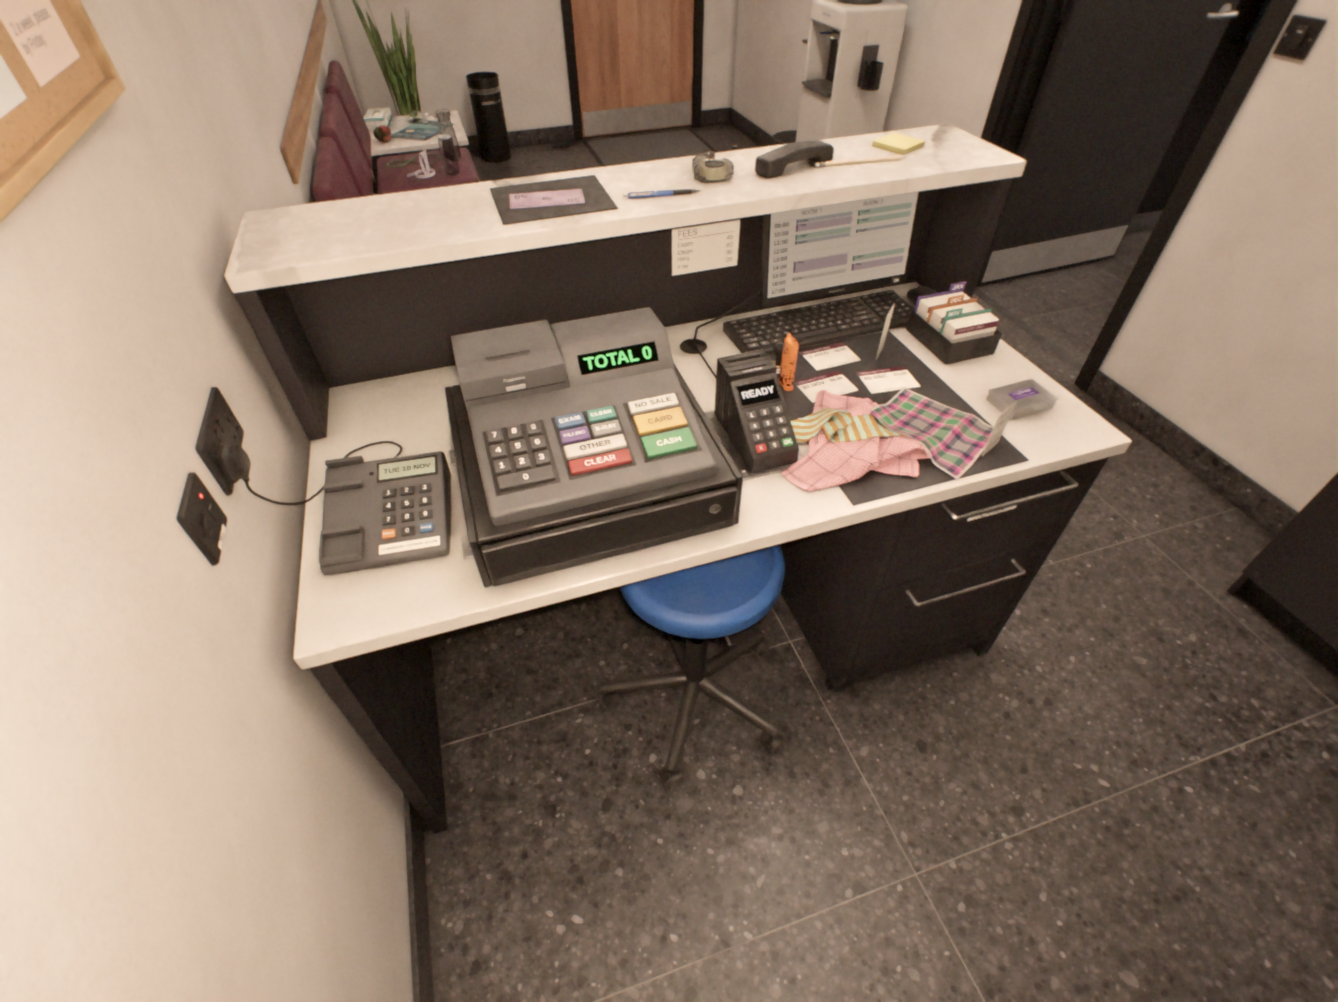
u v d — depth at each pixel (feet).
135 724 1.964
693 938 4.289
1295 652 5.722
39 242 2.059
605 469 3.167
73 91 2.430
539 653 5.802
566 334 3.541
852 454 3.782
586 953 4.238
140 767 1.941
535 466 3.154
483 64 14.080
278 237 3.548
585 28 14.215
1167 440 7.505
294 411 4.250
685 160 4.316
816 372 4.474
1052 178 9.448
